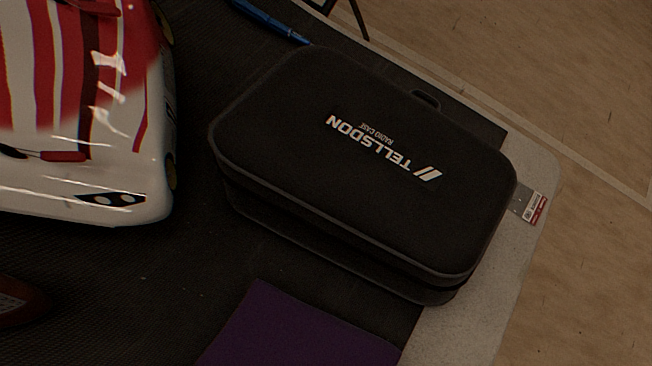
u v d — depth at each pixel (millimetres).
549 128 1969
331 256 641
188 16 667
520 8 2101
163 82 543
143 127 513
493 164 684
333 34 770
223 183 618
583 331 1752
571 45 2201
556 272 1769
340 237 591
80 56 518
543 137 1935
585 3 2361
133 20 546
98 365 512
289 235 621
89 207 498
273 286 596
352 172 571
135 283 543
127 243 552
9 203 487
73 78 509
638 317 1916
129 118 511
